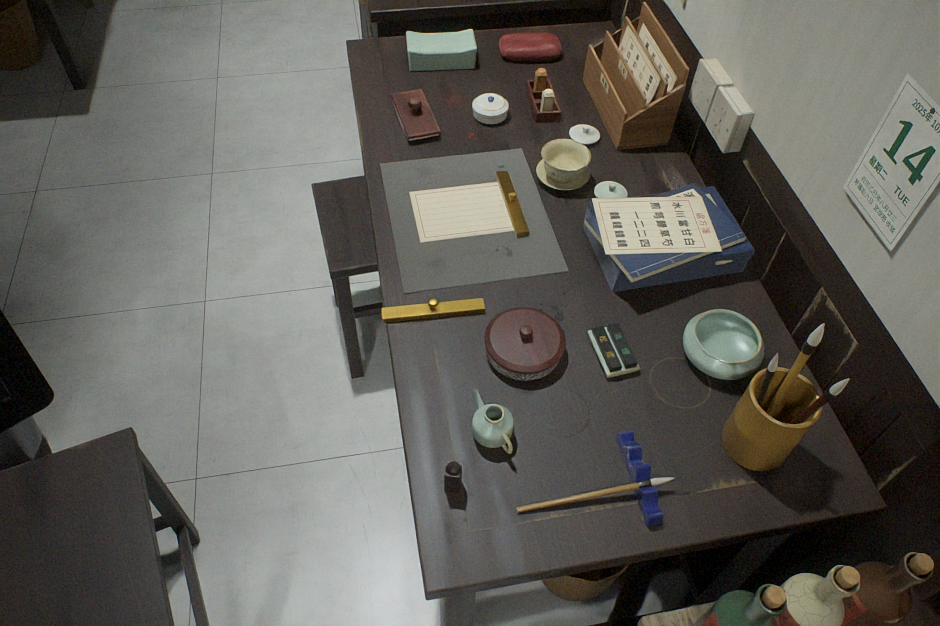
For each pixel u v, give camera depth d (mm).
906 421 982
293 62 3027
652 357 1156
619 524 980
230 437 1929
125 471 1324
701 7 1387
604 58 1570
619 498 1004
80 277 2258
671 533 975
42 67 2952
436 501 992
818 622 779
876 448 1049
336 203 1827
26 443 1732
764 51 1200
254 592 1681
